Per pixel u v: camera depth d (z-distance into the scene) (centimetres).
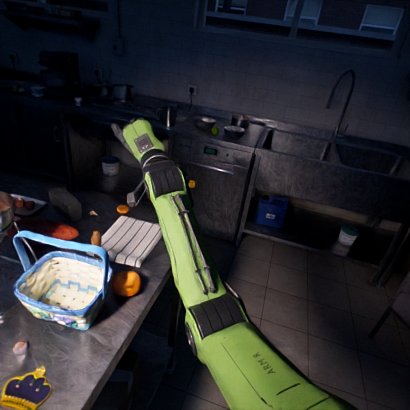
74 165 267.1
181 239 51.9
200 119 235.9
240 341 35.9
